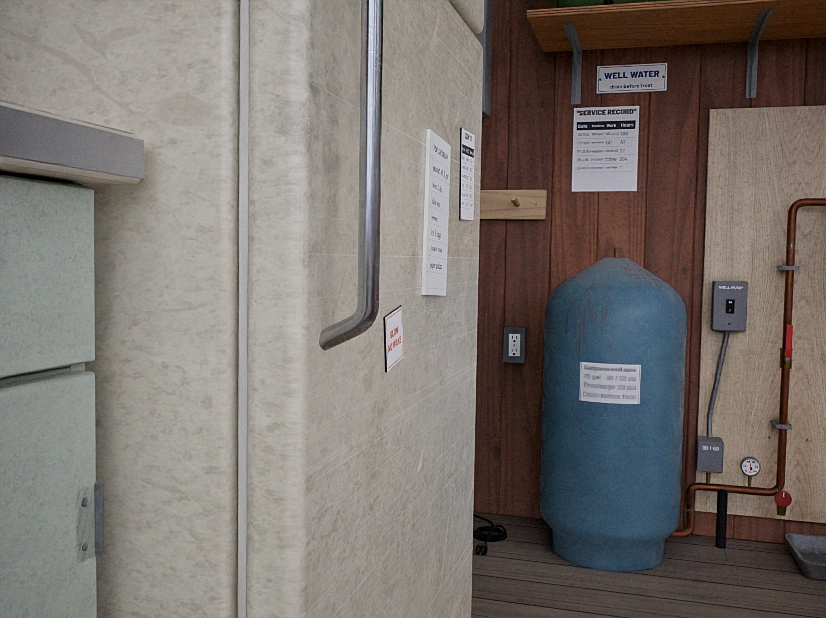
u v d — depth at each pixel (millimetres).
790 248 2208
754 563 2183
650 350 2043
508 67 2482
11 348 558
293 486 651
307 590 669
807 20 2088
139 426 686
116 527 698
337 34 692
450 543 1174
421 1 937
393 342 867
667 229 2376
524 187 2486
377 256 663
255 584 663
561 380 2129
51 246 592
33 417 580
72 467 622
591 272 2161
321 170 668
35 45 695
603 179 2419
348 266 736
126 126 674
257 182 644
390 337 856
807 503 2292
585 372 2074
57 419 604
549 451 2181
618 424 2050
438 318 1063
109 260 686
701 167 2342
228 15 646
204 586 676
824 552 2251
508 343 2471
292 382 646
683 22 2121
